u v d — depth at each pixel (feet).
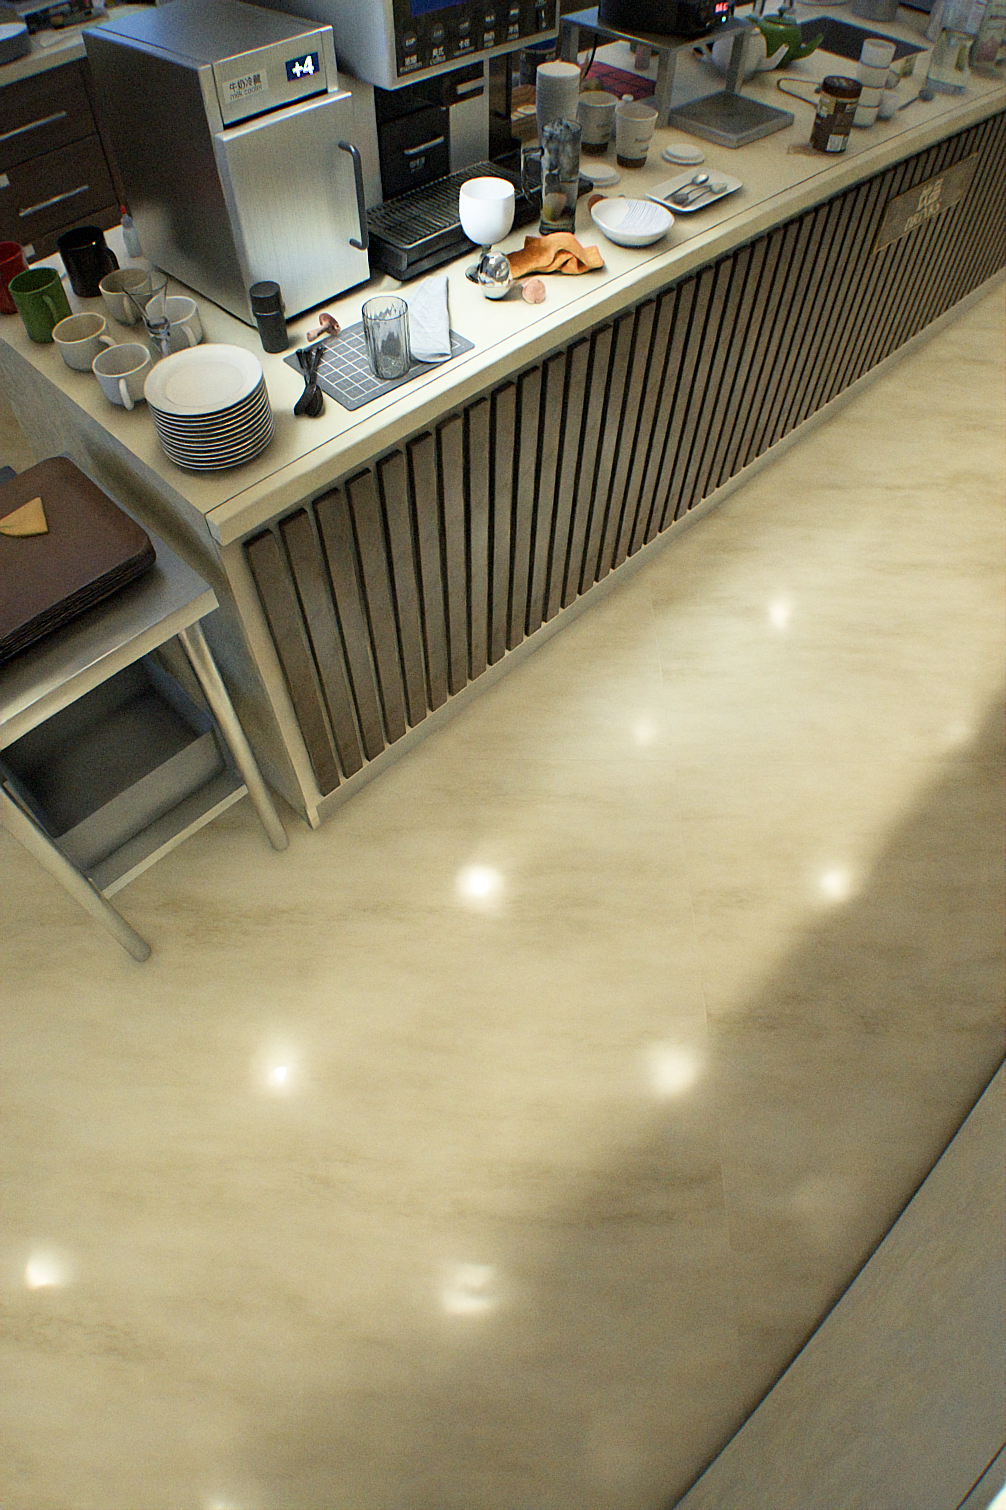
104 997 5.438
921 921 5.635
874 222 6.345
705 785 6.244
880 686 6.715
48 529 3.906
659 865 5.900
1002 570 7.407
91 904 4.778
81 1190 4.792
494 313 4.453
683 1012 5.344
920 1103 4.989
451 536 4.924
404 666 5.446
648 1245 4.619
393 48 3.635
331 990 5.455
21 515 3.941
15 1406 4.144
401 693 5.715
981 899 5.708
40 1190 4.786
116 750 5.304
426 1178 4.839
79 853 4.682
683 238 4.904
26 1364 4.268
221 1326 4.408
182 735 5.359
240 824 6.122
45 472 4.104
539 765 6.358
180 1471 4.004
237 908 5.770
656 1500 3.920
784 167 5.496
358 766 5.810
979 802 6.124
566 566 6.259
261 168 3.726
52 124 7.843
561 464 5.310
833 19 7.572
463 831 6.065
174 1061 5.215
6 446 8.564
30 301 4.190
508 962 5.540
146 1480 3.973
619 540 6.584
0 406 8.957
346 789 6.096
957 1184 4.003
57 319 4.229
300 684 4.755
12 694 3.528
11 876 5.913
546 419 4.884
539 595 6.180
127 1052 5.244
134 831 4.934
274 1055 5.234
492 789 6.251
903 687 6.707
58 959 5.579
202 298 4.604
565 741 6.472
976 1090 5.014
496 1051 5.232
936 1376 2.727
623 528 6.498
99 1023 5.344
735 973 5.474
